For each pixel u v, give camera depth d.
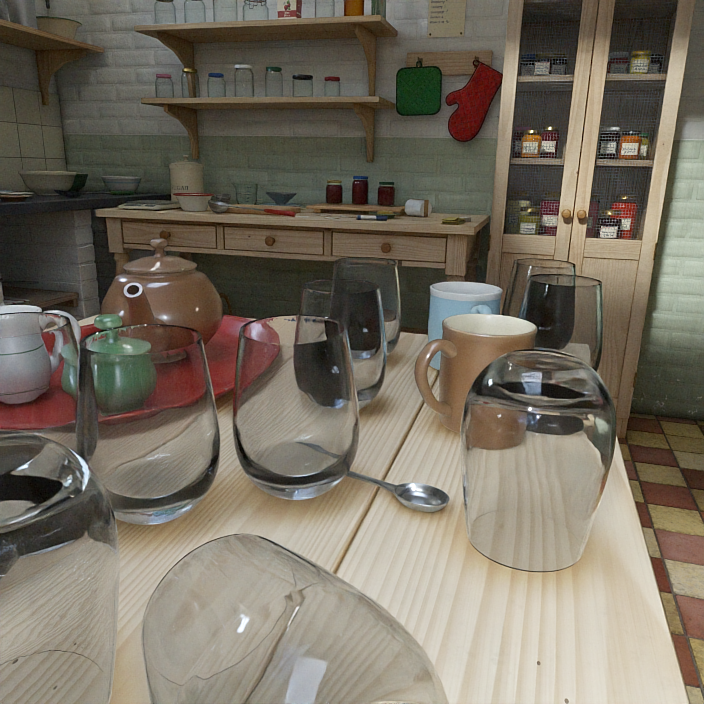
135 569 0.357
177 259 0.709
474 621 0.322
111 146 3.096
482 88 2.502
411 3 2.544
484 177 2.651
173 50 2.719
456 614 0.326
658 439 2.471
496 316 0.584
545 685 0.283
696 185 2.442
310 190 2.876
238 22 2.472
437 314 0.703
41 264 2.616
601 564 0.371
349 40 2.650
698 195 2.447
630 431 2.542
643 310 2.299
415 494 0.440
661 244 2.531
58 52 2.905
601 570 0.365
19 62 2.865
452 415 0.549
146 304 0.622
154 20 2.863
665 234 2.517
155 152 3.041
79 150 3.154
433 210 2.748
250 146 2.898
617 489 0.460
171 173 2.805
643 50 2.141
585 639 0.311
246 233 2.384
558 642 0.309
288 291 3.044
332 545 0.384
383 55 2.628
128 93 2.994
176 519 0.408
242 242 2.398
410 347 0.813
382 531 0.400
